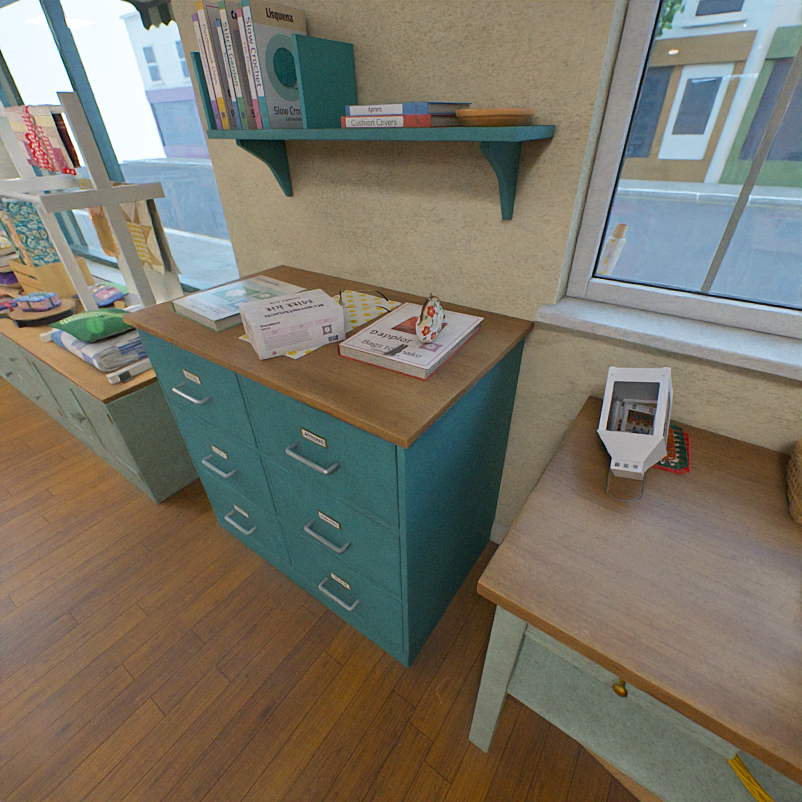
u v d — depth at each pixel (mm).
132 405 1576
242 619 1377
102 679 1234
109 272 2768
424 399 787
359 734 1113
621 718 820
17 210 2089
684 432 953
